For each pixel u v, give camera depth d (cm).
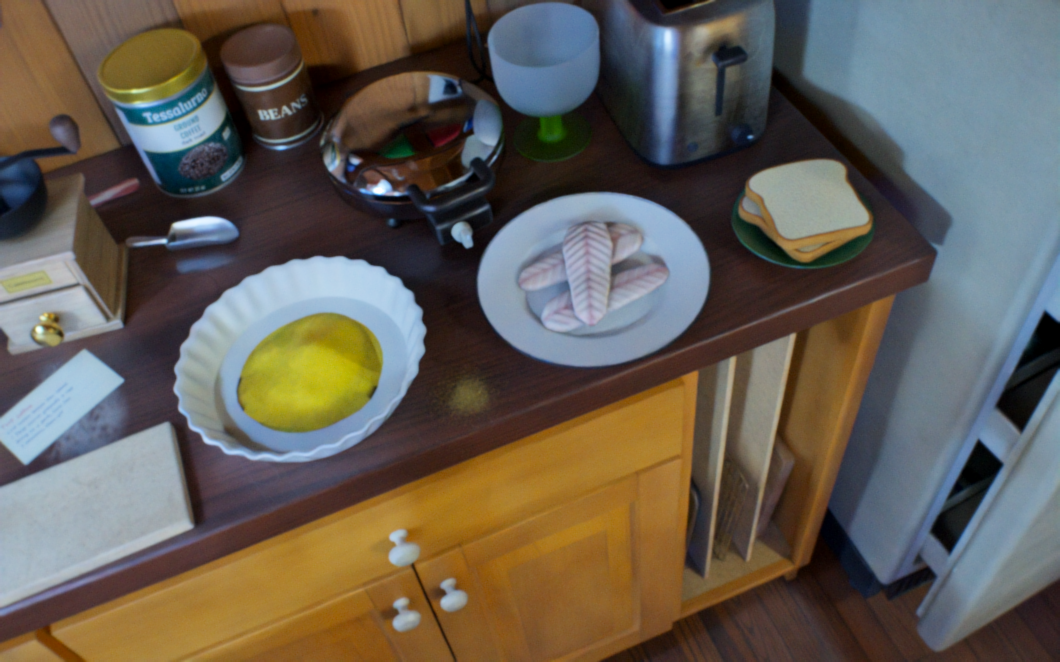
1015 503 111.4
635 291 95.6
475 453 92.5
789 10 120.4
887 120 108.8
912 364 122.2
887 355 127.4
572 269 97.4
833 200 97.2
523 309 96.9
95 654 94.8
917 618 162.8
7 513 87.9
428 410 91.7
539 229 103.8
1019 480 108.9
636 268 97.9
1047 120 85.3
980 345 107.0
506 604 124.0
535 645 137.4
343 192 106.2
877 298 99.4
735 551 162.2
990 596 132.4
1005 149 91.9
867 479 146.4
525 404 90.8
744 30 97.3
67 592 84.1
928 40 97.1
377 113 107.5
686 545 150.0
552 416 92.9
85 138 123.0
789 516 157.0
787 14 121.2
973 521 123.4
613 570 128.6
